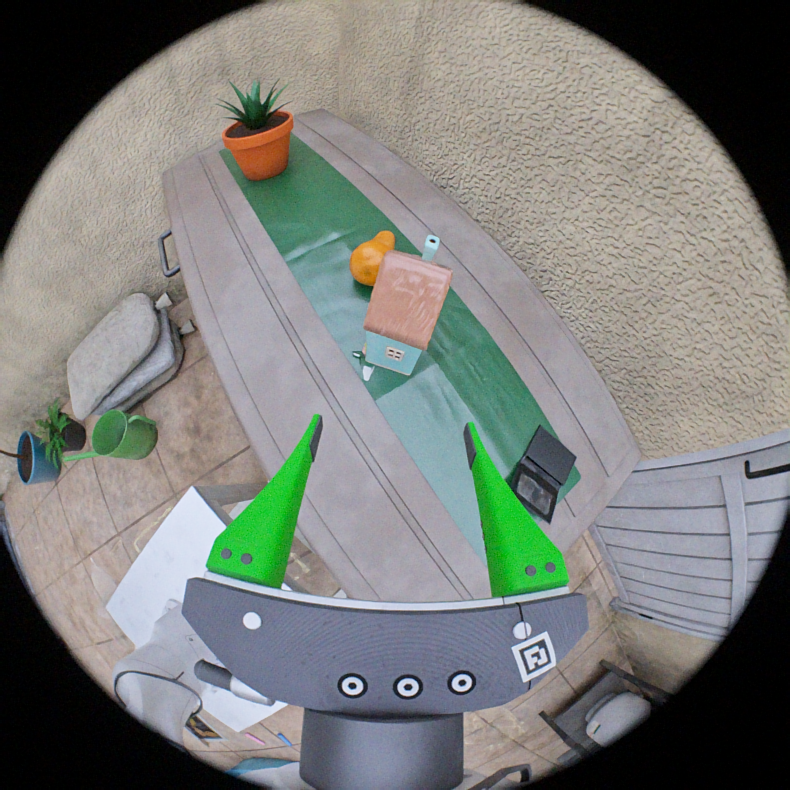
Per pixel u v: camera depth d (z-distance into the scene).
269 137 0.378
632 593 0.703
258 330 0.398
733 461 0.271
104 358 0.677
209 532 0.377
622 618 0.744
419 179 0.522
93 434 0.669
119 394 0.749
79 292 0.581
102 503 0.769
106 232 0.520
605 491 0.389
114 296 0.732
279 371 0.386
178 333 0.931
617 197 0.285
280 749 0.533
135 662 0.142
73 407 0.624
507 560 0.091
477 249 0.479
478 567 0.343
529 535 0.098
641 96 0.127
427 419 0.388
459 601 0.084
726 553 0.290
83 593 0.604
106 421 0.720
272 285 0.420
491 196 0.504
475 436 0.152
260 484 0.725
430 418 0.389
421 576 0.334
